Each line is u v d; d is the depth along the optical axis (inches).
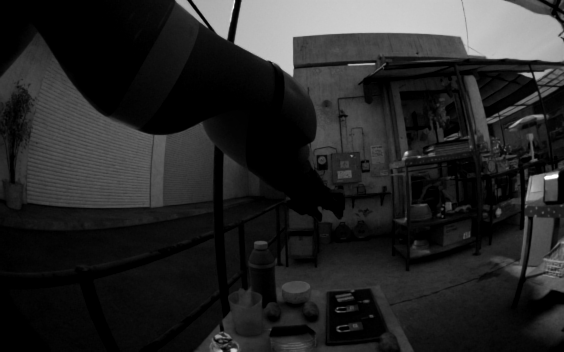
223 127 10.82
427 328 28.58
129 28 4.33
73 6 2.59
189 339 27.46
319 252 107.62
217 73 7.32
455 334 21.67
